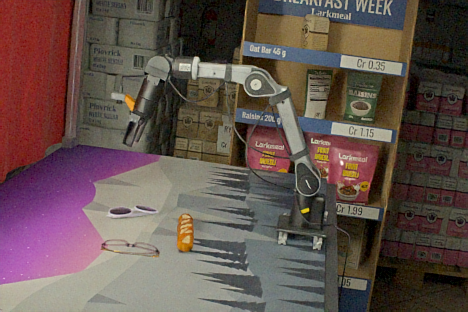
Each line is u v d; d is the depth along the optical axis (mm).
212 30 8180
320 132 2774
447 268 3840
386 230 3873
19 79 2286
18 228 1855
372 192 3148
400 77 2871
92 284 1591
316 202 2007
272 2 3052
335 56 2707
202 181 2458
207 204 2227
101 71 4004
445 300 3781
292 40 3096
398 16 2996
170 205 2178
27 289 1525
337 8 3022
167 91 4417
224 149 3928
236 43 8331
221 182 2472
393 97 3062
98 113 4053
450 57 7884
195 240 1924
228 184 2458
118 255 1766
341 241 3073
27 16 2262
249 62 3020
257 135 2901
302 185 1984
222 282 1683
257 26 3102
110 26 3946
